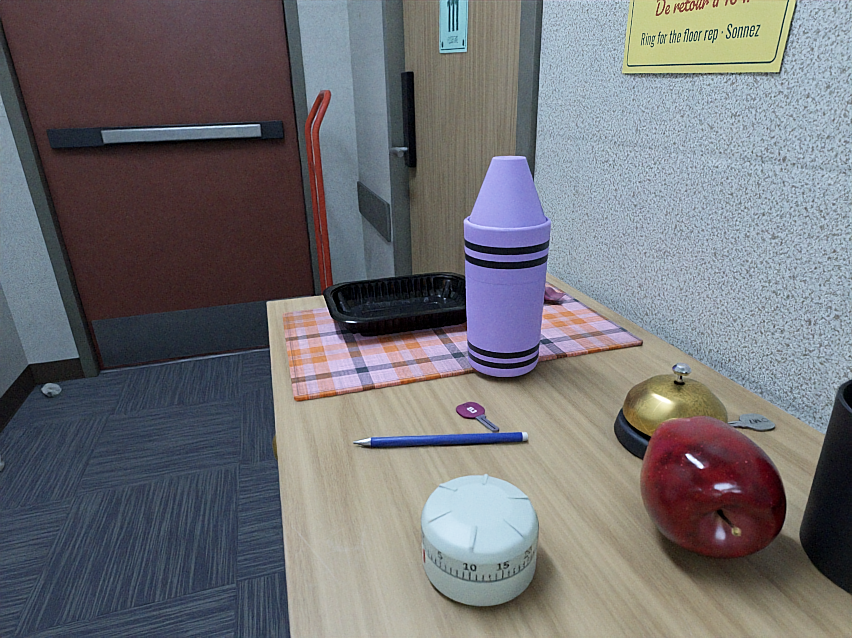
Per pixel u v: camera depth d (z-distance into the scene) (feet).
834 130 1.354
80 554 4.877
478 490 1.033
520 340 1.645
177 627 4.176
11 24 6.444
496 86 3.478
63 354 7.830
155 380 7.889
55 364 7.836
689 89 1.784
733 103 1.628
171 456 6.190
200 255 7.994
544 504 1.200
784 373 1.580
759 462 0.954
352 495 1.243
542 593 0.987
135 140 7.056
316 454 1.389
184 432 6.632
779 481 0.956
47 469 6.026
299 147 7.721
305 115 7.551
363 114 7.149
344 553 1.085
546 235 1.559
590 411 1.543
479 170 3.931
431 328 2.086
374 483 1.279
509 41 3.227
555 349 1.890
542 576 1.022
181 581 4.575
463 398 1.626
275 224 8.136
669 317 2.017
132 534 5.087
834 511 0.966
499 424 1.494
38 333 7.635
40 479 5.868
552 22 2.518
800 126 1.437
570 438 1.425
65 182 7.180
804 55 1.402
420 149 5.295
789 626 0.915
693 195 1.826
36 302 7.485
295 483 1.286
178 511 5.357
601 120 2.259
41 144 6.955
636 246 2.146
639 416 1.335
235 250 8.109
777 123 1.499
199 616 4.260
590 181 2.390
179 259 7.931
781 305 1.560
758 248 1.609
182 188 7.602
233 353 8.618
